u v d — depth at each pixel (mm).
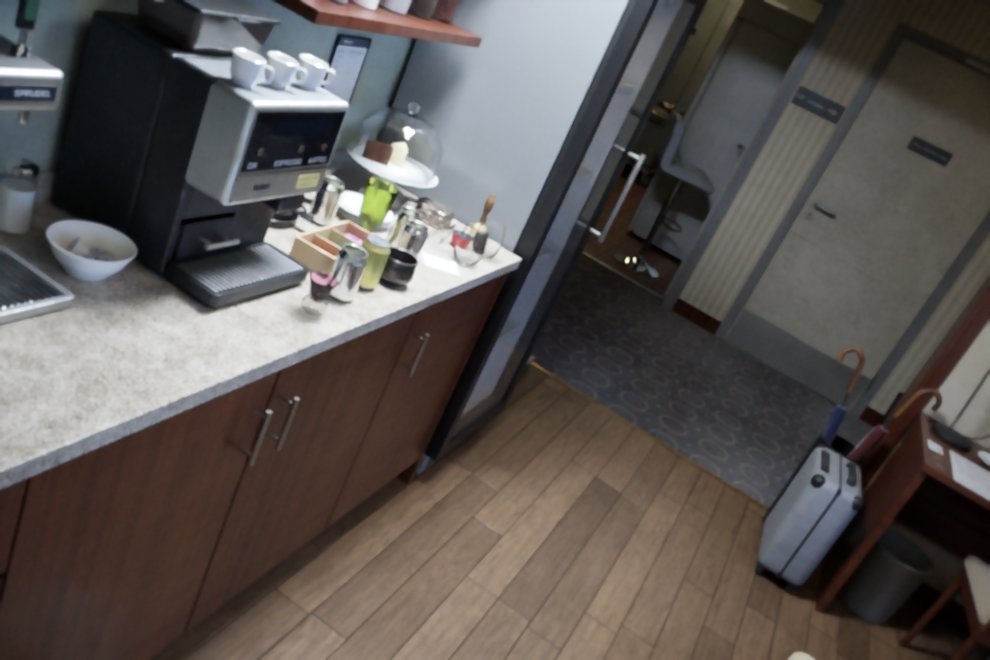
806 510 3254
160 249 1634
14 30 1499
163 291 1624
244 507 1877
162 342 1481
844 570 3290
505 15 2505
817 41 5166
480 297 2559
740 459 4283
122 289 1572
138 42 1543
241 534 1942
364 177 2685
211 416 1537
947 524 3590
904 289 5286
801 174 5378
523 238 2655
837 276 5423
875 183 5216
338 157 2611
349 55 2396
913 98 5033
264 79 1626
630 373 4649
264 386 1654
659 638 2829
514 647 2520
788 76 5273
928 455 3135
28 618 1372
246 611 2234
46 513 1265
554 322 4829
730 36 6497
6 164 1525
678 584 3138
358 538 2646
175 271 1632
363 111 2634
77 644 1556
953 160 5024
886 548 3576
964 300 5175
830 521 3232
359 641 2302
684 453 4082
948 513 3579
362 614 2388
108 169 1640
